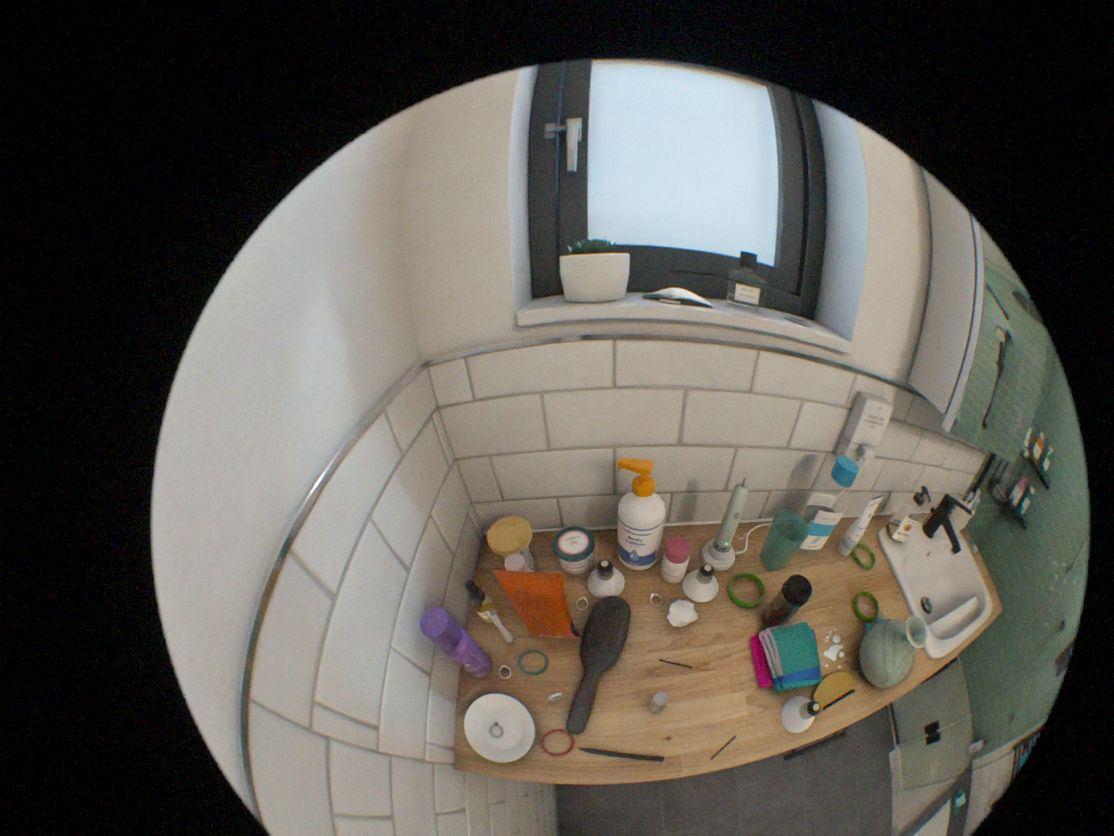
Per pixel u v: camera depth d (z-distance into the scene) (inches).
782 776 34.66
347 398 8.40
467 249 9.75
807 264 13.48
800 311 16.51
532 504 22.82
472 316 12.75
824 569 22.17
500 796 17.27
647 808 33.40
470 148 4.48
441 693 14.26
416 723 10.94
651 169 9.74
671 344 14.85
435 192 6.31
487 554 23.19
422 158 3.81
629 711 16.04
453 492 19.13
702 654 18.32
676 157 8.74
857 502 24.85
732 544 23.96
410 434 13.46
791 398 17.28
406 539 13.30
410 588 13.28
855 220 7.67
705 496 23.34
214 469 2.23
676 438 19.50
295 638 5.23
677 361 15.60
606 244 11.19
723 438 19.54
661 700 14.03
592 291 12.53
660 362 15.63
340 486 8.38
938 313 8.81
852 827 22.72
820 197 8.53
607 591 20.74
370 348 9.11
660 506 19.25
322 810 2.59
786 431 19.15
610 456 20.25
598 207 12.17
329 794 3.50
